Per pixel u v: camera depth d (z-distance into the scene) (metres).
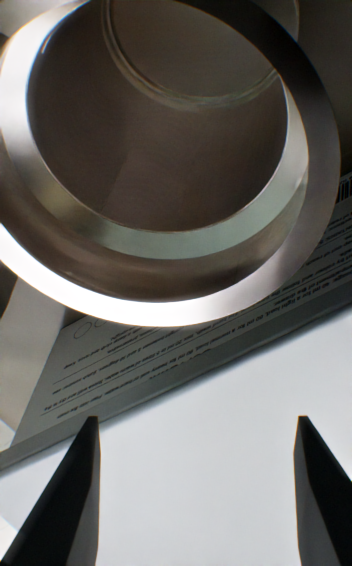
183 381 0.254
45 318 0.346
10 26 0.190
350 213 0.272
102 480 0.272
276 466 0.259
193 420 0.255
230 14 0.182
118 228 0.237
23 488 0.279
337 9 0.270
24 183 0.231
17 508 0.285
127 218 0.239
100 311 0.225
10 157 0.228
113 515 0.280
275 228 0.220
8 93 0.220
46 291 0.225
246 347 0.246
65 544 0.138
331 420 0.248
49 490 0.147
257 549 0.278
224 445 0.258
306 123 0.192
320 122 0.192
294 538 0.274
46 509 0.144
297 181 0.220
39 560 0.135
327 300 0.238
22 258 0.220
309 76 0.187
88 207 0.236
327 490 0.147
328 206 0.201
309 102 0.190
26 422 0.301
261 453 0.258
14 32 0.191
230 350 0.250
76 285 0.222
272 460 0.258
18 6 0.188
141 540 0.284
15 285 0.340
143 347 0.290
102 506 0.278
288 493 0.264
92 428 0.159
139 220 0.240
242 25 0.183
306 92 0.189
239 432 0.255
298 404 0.247
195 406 0.252
